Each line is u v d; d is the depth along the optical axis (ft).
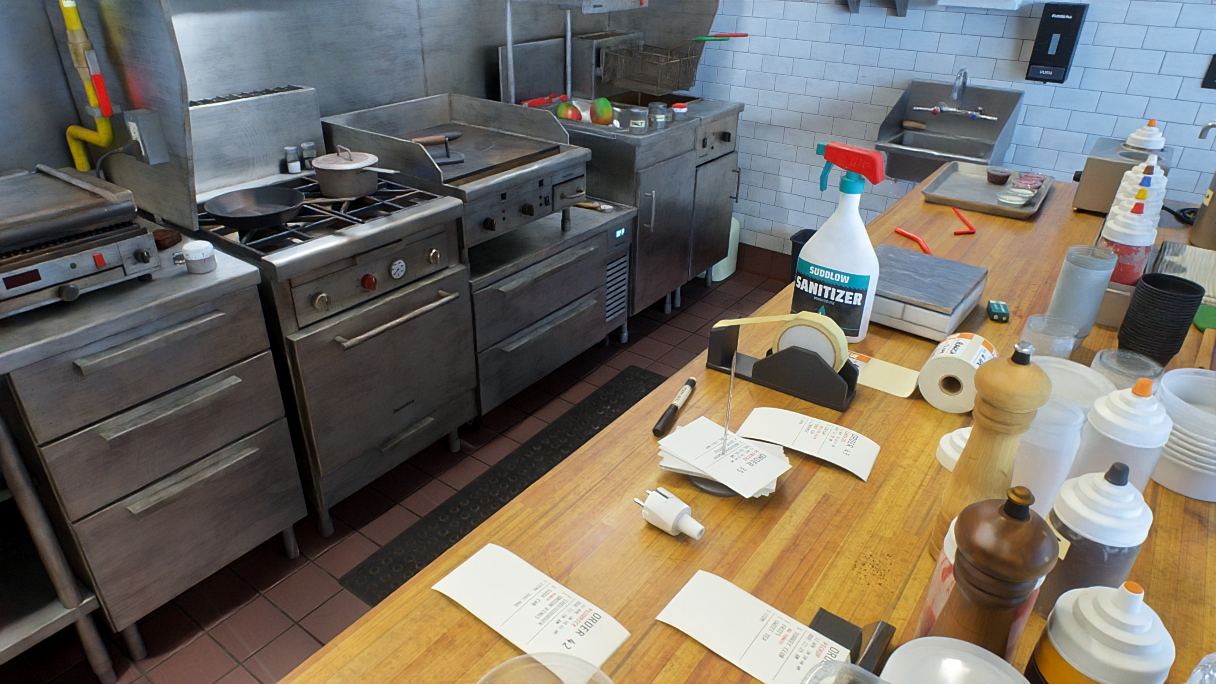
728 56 12.041
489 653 2.130
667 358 10.627
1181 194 9.256
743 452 2.811
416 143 7.396
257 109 7.477
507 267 8.062
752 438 3.045
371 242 6.487
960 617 1.686
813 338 3.201
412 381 7.372
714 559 2.459
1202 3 8.489
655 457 2.927
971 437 2.272
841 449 2.926
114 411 5.238
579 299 9.355
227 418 5.966
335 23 8.400
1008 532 1.545
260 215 6.308
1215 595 2.354
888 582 2.382
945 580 1.910
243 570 7.054
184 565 6.050
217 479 5.930
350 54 8.664
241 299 5.757
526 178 7.881
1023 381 2.086
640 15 11.842
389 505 7.867
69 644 6.309
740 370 3.447
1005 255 4.806
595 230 9.184
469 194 7.283
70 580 5.448
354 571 7.041
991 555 1.543
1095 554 2.084
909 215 5.456
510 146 8.751
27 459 5.257
